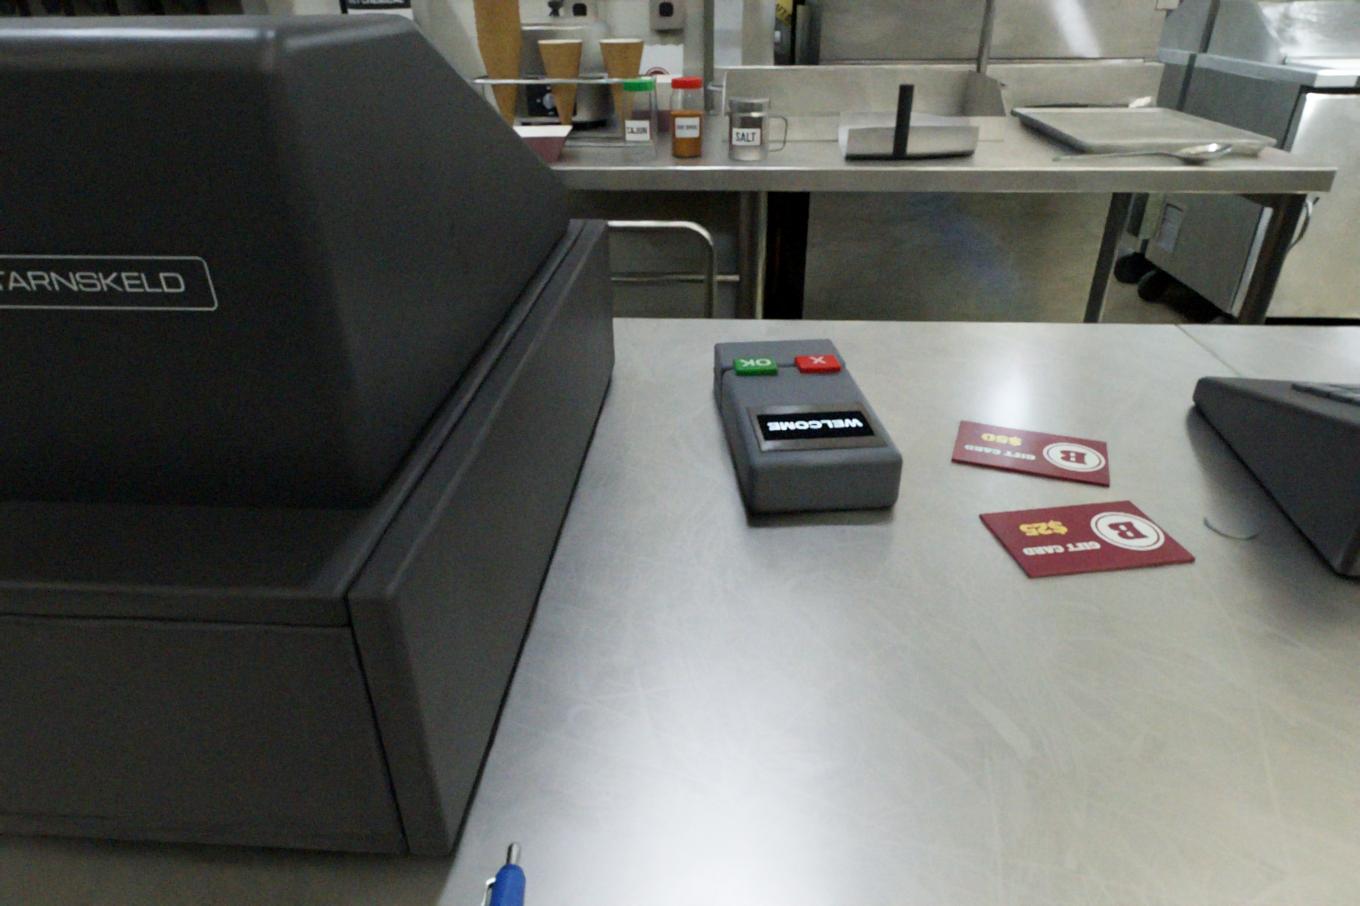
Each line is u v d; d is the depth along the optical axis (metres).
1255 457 0.477
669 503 0.464
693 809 0.291
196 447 0.248
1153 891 0.263
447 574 0.261
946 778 0.301
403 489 0.267
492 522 0.310
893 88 1.901
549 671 0.351
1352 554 0.392
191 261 0.220
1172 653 0.356
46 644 0.236
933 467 0.495
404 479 0.271
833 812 0.290
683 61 2.036
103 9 1.843
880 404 0.570
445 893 0.265
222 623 0.230
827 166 1.426
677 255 2.266
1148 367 0.620
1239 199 2.892
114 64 0.199
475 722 0.294
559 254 0.499
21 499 0.262
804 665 0.352
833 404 0.490
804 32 2.637
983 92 1.760
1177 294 3.609
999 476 0.485
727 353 0.562
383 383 0.259
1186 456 0.503
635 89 1.428
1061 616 0.378
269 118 0.202
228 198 0.212
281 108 0.202
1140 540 0.425
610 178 1.450
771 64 2.027
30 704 0.248
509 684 0.345
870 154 1.465
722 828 0.285
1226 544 0.425
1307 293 2.840
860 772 0.304
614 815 0.289
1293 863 0.271
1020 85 1.978
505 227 0.392
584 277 0.488
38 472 0.256
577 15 1.967
